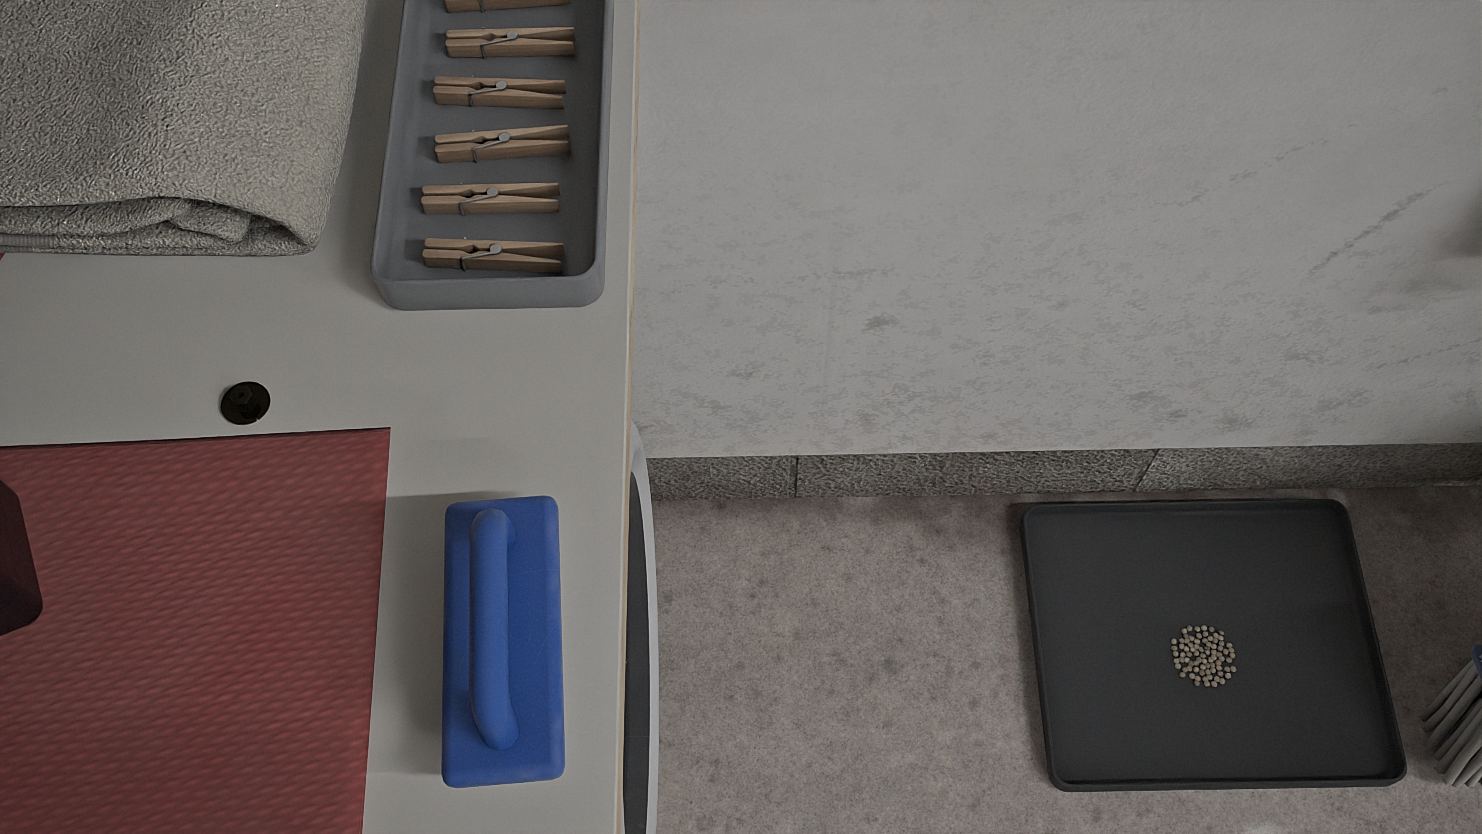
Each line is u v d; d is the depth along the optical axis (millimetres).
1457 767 1433
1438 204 1128
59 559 648
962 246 1173
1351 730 1515
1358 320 1292
